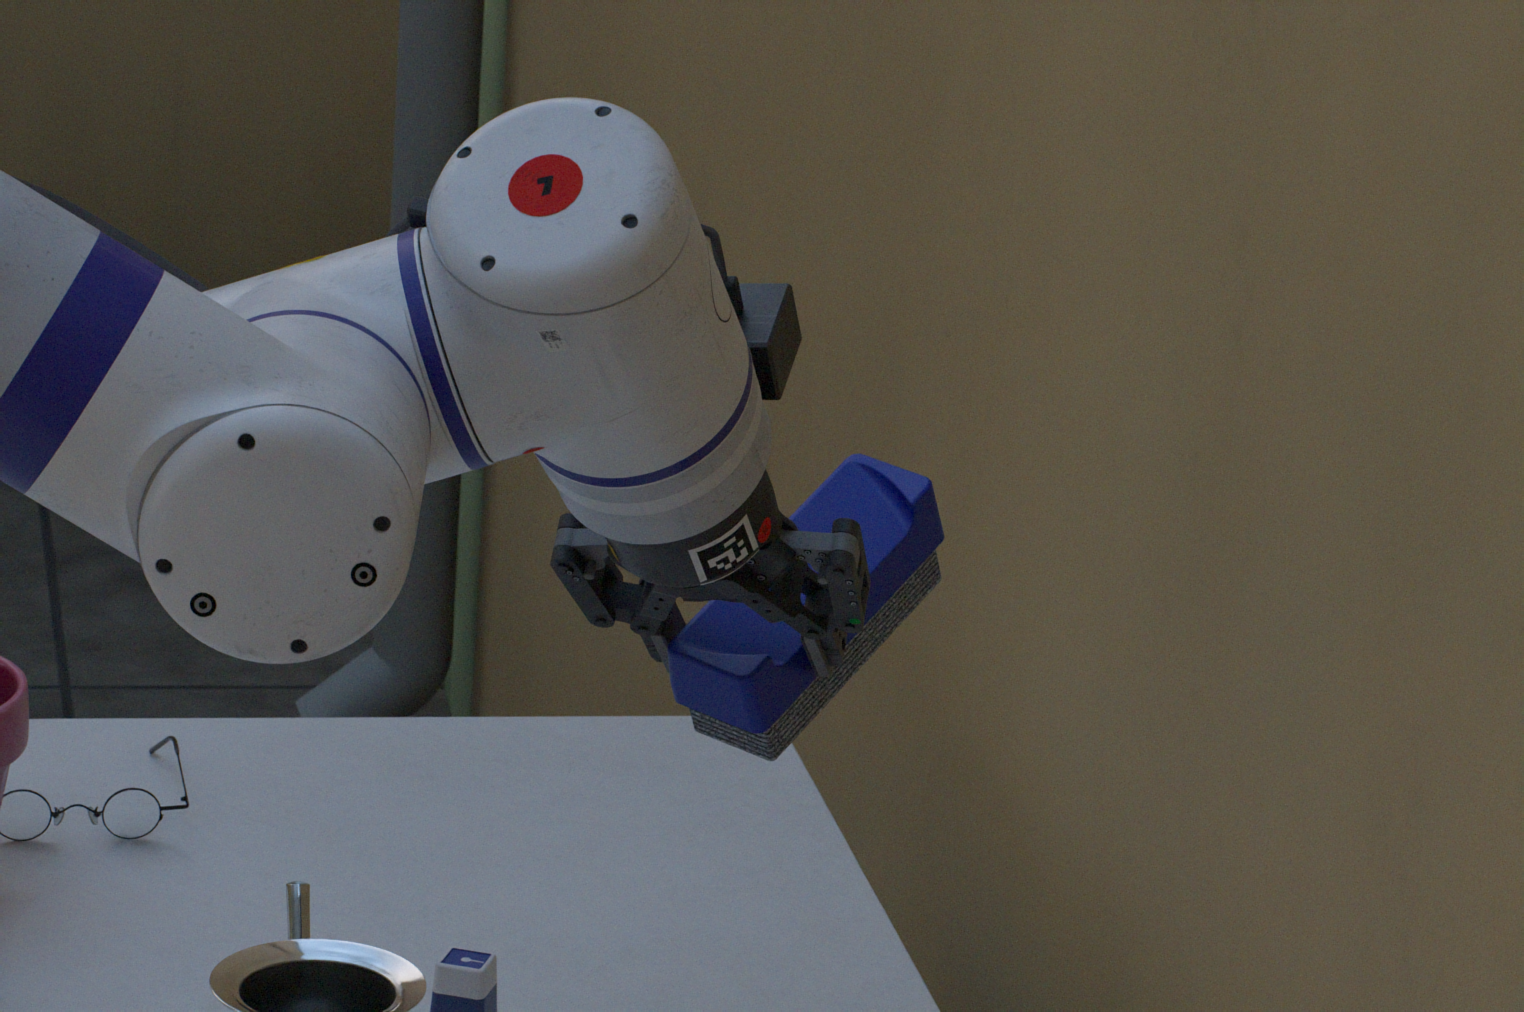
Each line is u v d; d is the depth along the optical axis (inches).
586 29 166.24
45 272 62.33
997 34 106.06
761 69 133.89
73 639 209.49
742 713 78.28
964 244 109.23
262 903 97.42
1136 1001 94.48
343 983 81.32
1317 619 82.73
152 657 208.07
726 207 139.31
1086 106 98.35
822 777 125.37
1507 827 73.18
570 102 68.14
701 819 104.13
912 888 114.63
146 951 94.52
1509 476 73.09
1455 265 75.57
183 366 62.81
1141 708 94.11
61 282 62.39
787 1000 94.81
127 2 234.07
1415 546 77.52
